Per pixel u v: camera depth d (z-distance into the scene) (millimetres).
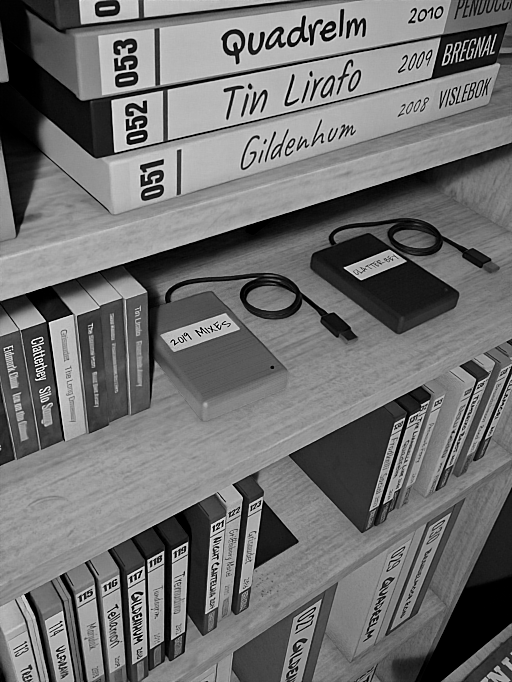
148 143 331
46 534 455
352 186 414
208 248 723
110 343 486
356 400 570
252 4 326
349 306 666
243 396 544
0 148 287
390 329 642
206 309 611
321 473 824
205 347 573
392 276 672
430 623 1181
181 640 659
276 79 356
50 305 456
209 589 643
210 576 630
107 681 635
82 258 327
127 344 493
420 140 429
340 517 811
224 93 341
